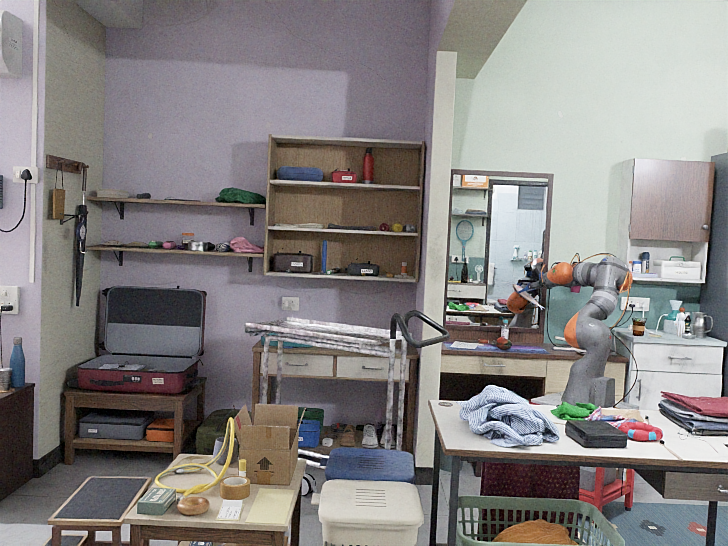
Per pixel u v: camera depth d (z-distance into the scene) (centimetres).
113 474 384.4
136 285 448.9
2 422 339.6
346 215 444.6
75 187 405.4
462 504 269.9
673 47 437.7
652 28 437.1
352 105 441.2
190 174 444.5
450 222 440.5
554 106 440.4
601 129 441.0
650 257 444.9
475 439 228.7
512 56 438.7
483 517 285.2
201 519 220.8
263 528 219.0
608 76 439.1
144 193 433.1
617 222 444.4
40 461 374.6
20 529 312.0
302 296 448.6
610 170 442.5
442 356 405.4
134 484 249.5
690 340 402.9
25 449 364.0
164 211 446.0
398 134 442.1
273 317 449.5
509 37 438.1
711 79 438.7
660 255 444.8
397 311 448.8
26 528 313.3
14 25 352.6
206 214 445.9
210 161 443.9
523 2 293.0
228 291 448.8
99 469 391.1
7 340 370.7
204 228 446.5
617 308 447.7
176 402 393.3
